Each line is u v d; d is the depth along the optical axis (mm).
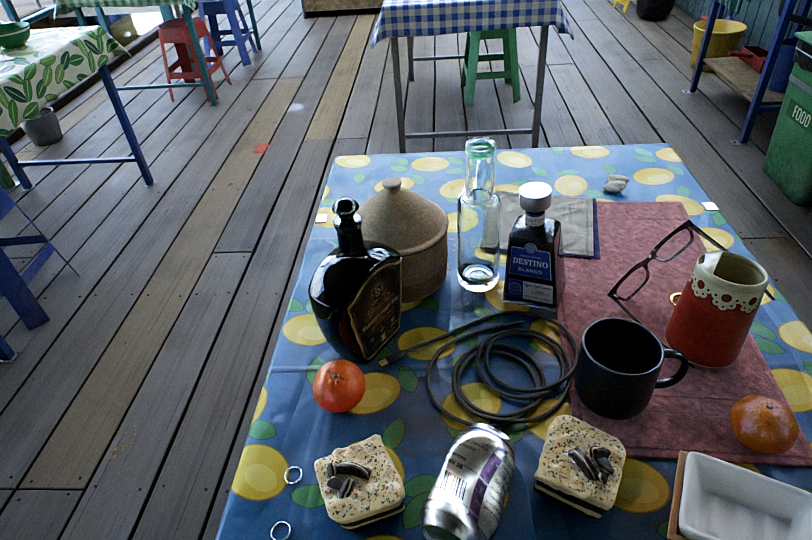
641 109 2992
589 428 558
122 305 1962
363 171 1115
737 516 500
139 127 3243
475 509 500
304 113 3248
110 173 2790
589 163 1081
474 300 787
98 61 2209
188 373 1684
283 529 541
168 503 1349
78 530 1310
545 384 656
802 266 1889
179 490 1375
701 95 3083
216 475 1401
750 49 2925
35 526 1325
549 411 625
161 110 3438
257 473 592
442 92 3373
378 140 2896
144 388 1647
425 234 743
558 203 960
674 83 3246
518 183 1037
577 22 4360
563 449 545
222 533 542
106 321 1900
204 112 3360
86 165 2883
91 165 2878
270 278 2028
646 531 517
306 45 4342
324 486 533
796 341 688
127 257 2196
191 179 2684
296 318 781
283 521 548
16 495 1394
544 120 2961
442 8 2184
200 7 3822
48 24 6022
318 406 657
